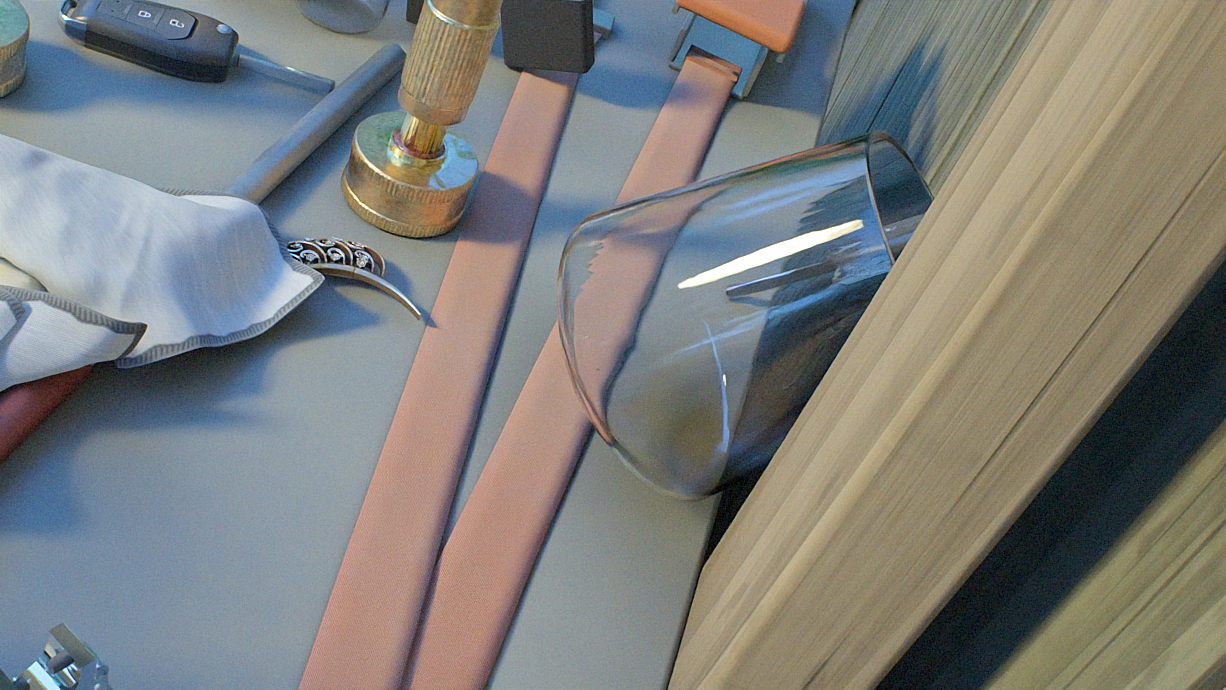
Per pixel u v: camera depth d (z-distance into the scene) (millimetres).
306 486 378
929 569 286
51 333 350
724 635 331
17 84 454
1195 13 206
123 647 321
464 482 400
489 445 414
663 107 599
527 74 579
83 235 373
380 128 475
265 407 393
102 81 476
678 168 566
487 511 393
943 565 284
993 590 342
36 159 388
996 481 268
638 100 599
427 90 445
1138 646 254
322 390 406
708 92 620
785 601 302
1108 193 227
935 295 277
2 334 345
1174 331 303
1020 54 588
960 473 269
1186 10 206
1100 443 317
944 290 272
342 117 500
